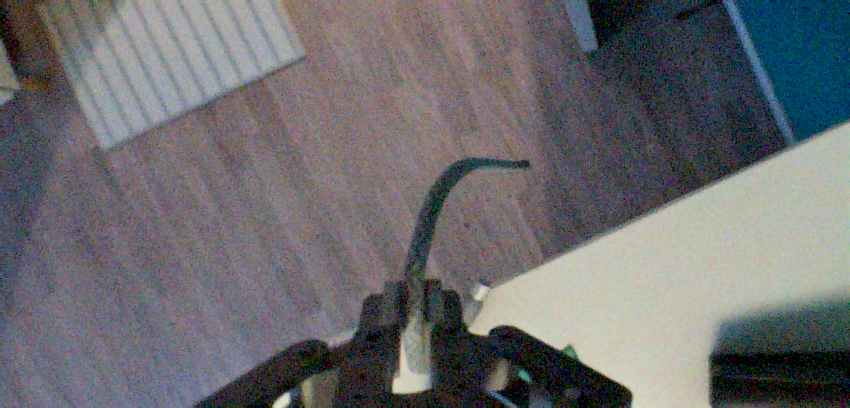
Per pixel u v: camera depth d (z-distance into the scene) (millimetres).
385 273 1383
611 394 160
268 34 1334
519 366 176
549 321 368
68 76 1328
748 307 371
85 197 1354
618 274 367
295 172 1362
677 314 370
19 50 1327
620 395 161
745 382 332
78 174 1350
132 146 1349
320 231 1373
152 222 1362
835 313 372
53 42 1322
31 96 1335
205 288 1375
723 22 1363
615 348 370
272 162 1359
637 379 372
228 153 1355
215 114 1349
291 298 1382
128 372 1384
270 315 1383
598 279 367
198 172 1357
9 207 1351
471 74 1357
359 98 1354
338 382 145
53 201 1353
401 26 1346
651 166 1382
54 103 1338
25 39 1326
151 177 1355
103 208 1357
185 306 1377
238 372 1390
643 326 370
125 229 1361
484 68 1357
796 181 366
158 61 1331
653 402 373
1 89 1180
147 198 1358
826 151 365
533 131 1369
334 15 1340
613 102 1369
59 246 1360
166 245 1366
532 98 1364
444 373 154
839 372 337
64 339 1375
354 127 1359
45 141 1343
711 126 1379
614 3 1354
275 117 1353
